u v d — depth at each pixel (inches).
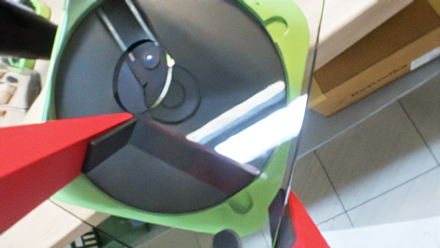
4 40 12.64
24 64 18.24
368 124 36.21
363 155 36.36
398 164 33.68
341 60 22.30
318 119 31.68
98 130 3.09
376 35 20.69
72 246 49.72
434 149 31.31
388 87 27.40
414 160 32.58
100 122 3.32
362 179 36.22
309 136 32.19
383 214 34.30
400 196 33.27
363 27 7.47
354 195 36.68
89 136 2.86
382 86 27.13
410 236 31.77
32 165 2.02
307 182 40.72
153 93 5.78
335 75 22.55
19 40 13.19
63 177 2.64
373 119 35.86
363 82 23.81
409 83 26.20
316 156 40.21
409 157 32.95
